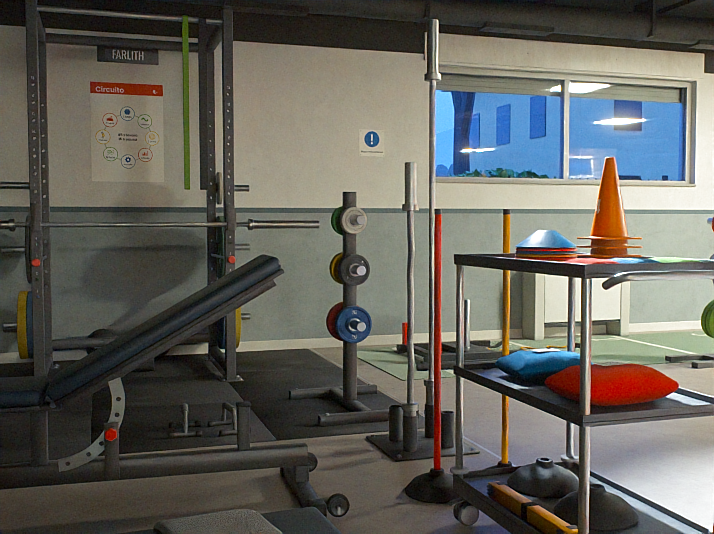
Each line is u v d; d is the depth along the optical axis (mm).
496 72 6656
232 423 3637
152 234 5808
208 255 5623
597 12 6396
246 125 5978
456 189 6526
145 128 5755
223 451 2720
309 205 6156
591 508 2169
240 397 4417
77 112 5612
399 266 6407
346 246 4086
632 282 7089
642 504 2334
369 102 6263
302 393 4374
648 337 6730
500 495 2343
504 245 2879
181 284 5889
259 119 6006
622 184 6987
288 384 4776
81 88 5612
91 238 5681
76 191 5635
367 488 2897
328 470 3111
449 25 6437
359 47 6216
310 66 6105
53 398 2460
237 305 2700
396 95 6328
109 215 5711
